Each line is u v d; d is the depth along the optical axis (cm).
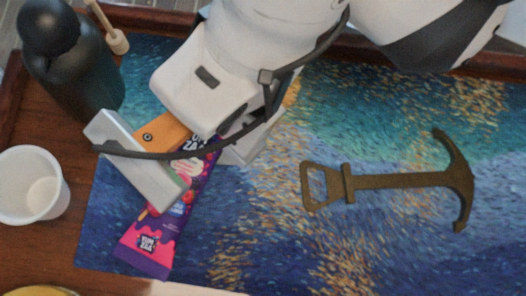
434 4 34.2
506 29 61.1
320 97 55.9
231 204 52.0
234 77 38.3
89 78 45.1
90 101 49.2
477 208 51.5
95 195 52.5
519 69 54.1
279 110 45.0
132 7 56.9
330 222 51.2
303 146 54.0
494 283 49.0
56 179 53.2
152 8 56.9
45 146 54.5
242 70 37.7
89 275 49.8
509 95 55.7
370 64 57.3
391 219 51.3
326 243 50.5
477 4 32.2
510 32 60.9
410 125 54.7
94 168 53.6
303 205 51.7
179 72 38.2
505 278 49.2
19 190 50.9
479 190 52.2
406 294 48.8
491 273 49.3
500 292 48.7
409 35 36.0
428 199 51.9
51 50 40.5
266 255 50.2
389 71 56.9
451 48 35.0
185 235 51.0
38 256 50.5
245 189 52.5
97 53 44.3
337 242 50.5
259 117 40.7
